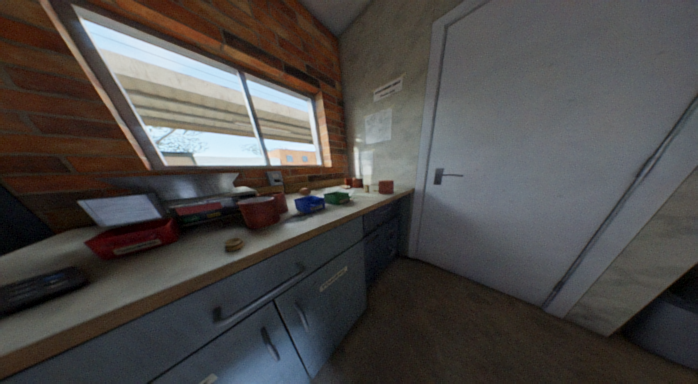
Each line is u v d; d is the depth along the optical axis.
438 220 0.883
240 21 0.579
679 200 0.394
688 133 0.362
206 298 0.203
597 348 0.531
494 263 0.755
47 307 0.151
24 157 0.348
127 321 0.153
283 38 0.702
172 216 0.332
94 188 0.420
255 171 0.724
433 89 0.680
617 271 0.498
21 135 0.341
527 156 0.560
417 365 0.509
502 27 0.503
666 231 0.419
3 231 0.337
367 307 0.730
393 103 0.823
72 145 0.386
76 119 0.383
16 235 0.354
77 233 0.366
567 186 0.519
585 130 0.461
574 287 0.580
